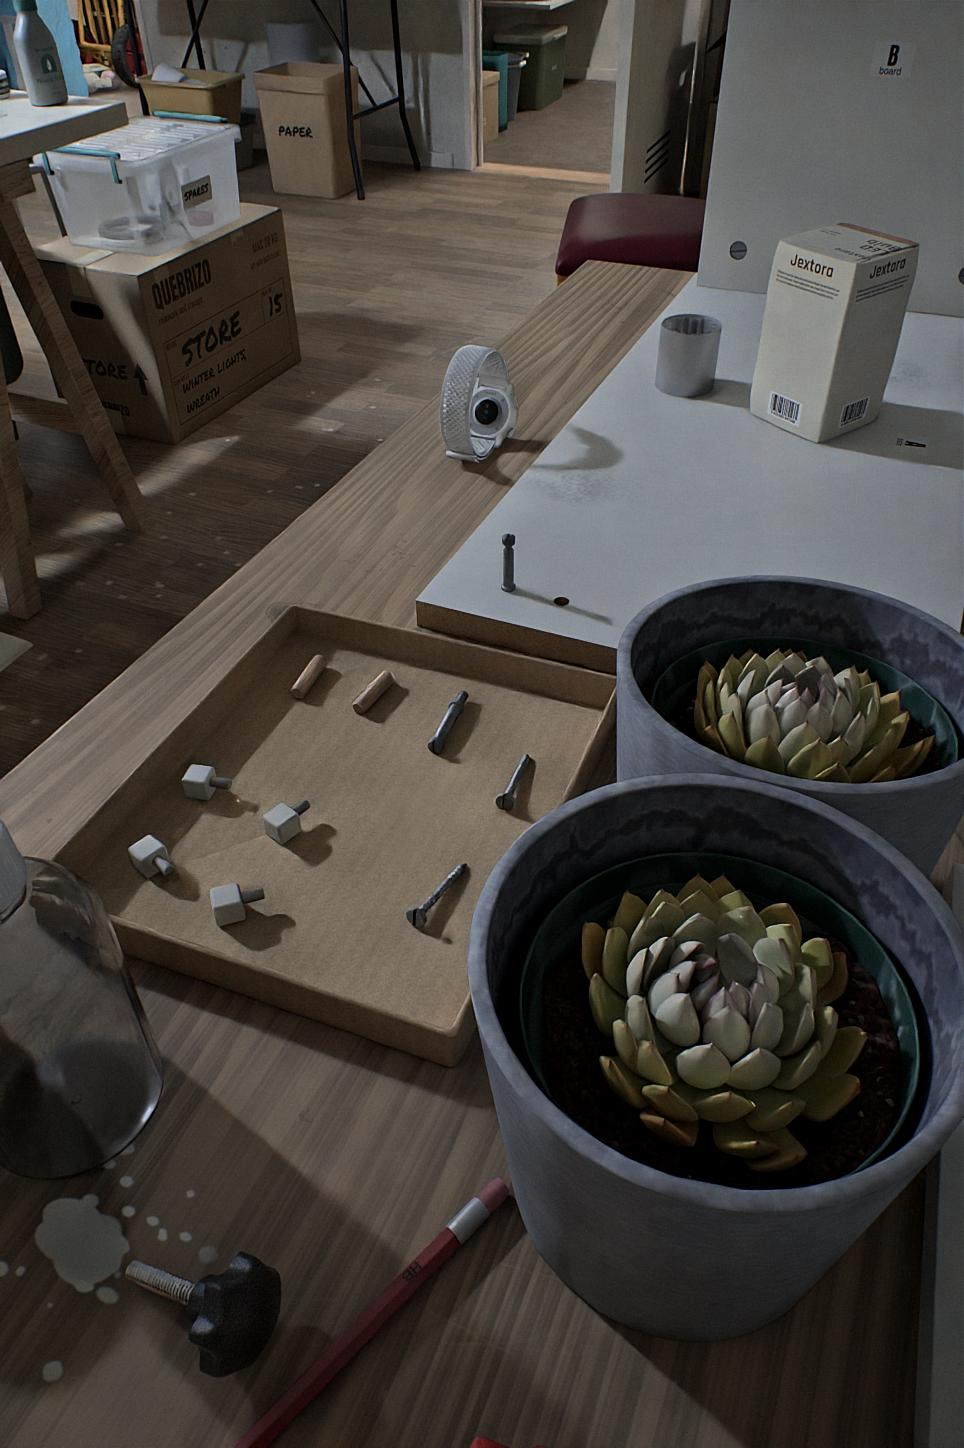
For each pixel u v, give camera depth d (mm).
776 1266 255
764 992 270
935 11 780
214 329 2492
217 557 2094
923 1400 293
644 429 741
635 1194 232
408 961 413
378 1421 299
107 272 2248
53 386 2739
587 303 987
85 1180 353
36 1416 301
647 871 323
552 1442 295
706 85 3864
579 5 5645
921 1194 346
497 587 590
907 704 394
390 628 555
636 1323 310
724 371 817
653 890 326
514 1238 336
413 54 4208
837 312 665
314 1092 376
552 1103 241
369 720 525
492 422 755
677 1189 227
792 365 708
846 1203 225
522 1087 244
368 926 427
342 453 2435
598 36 5696
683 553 615
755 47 837
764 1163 257
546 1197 278
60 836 472
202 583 2022
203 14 4127
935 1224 323
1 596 1994
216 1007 403
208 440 2493
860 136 845
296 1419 300
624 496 668
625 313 966
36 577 1927
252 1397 304
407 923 428
